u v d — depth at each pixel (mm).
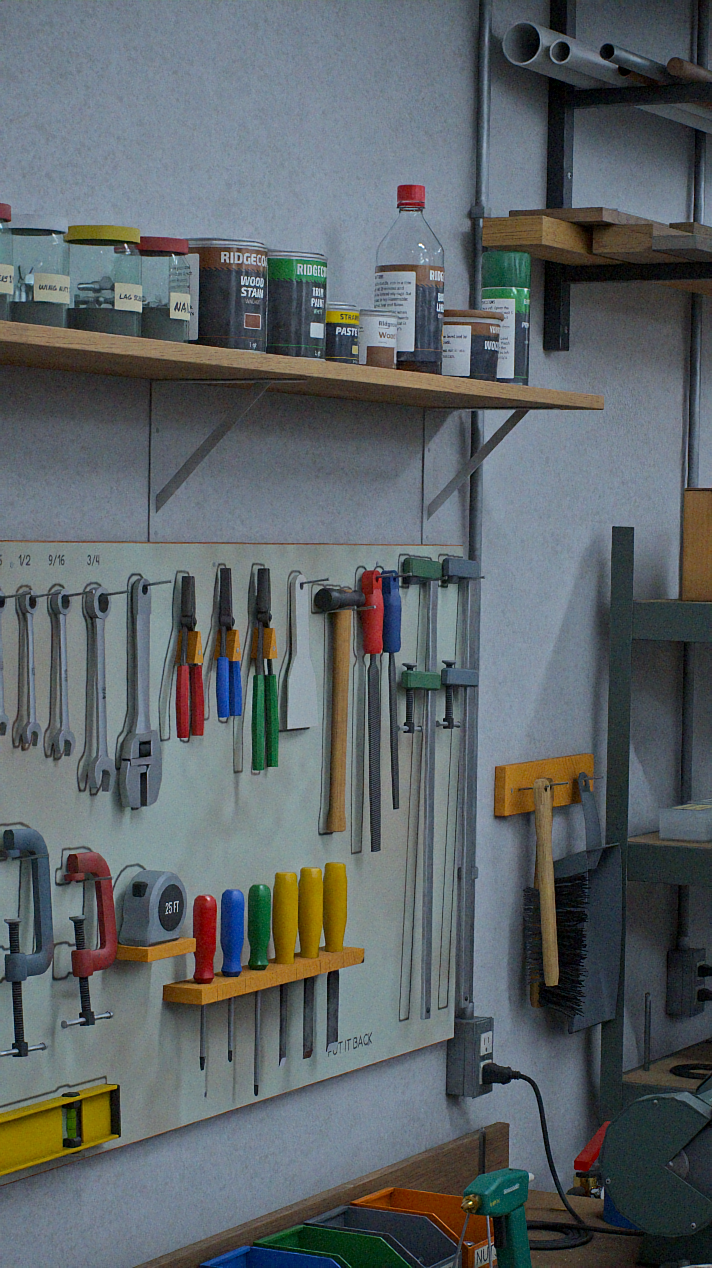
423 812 3863
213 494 3394
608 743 4363
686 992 4681
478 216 3955
